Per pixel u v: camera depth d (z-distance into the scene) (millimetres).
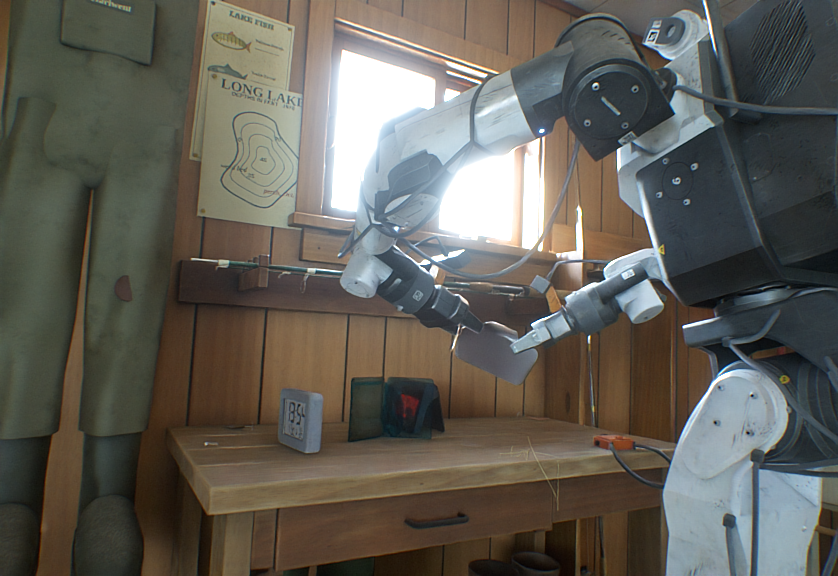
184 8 1062
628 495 1158
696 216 651
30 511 863
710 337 675
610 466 1091
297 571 1033
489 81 683
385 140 778
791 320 587
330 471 849
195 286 1203
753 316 626
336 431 1218
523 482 1022
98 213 976
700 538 675
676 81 646
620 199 1914
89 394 943
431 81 1629
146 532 1153
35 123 921
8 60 930
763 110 561
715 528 647
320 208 1362
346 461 924
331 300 1354
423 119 708
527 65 660
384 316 1441
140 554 835
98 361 955
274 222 1314
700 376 2079
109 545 819
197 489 802
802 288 647
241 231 1281
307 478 800
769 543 638
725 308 671
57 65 945
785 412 578
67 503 1088
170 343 1194
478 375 1584
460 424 1415
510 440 1208
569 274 1636
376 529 874
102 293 977
